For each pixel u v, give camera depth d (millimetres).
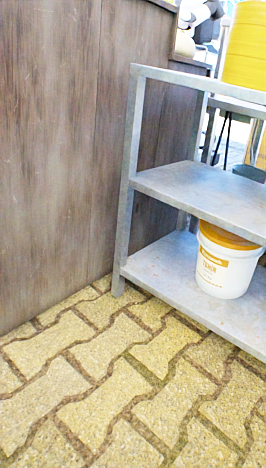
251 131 2925
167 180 1038
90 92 904
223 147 3967
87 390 824
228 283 1029
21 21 686
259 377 962
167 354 970
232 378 939
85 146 952
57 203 931
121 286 1148
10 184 786
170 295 1024
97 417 765
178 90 1273
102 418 765
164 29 1086
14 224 831
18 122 752
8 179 777
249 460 744
